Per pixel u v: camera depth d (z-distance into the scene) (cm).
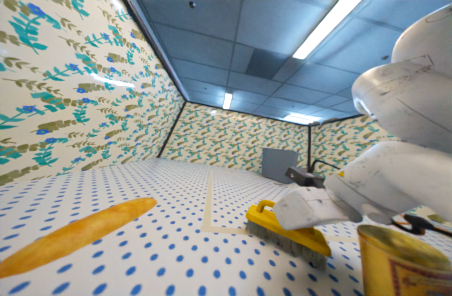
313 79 208.4
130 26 40.6
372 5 104.7
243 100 338.3
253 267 16.1
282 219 16.4
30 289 10.6
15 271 11.5
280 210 17.2
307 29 131.8
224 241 19.8
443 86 13.1
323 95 251.2
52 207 21.2
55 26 25.2
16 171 26.4
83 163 40.0
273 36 145.5
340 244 23.9
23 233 15.6
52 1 23.9
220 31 150.0
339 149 92.8
